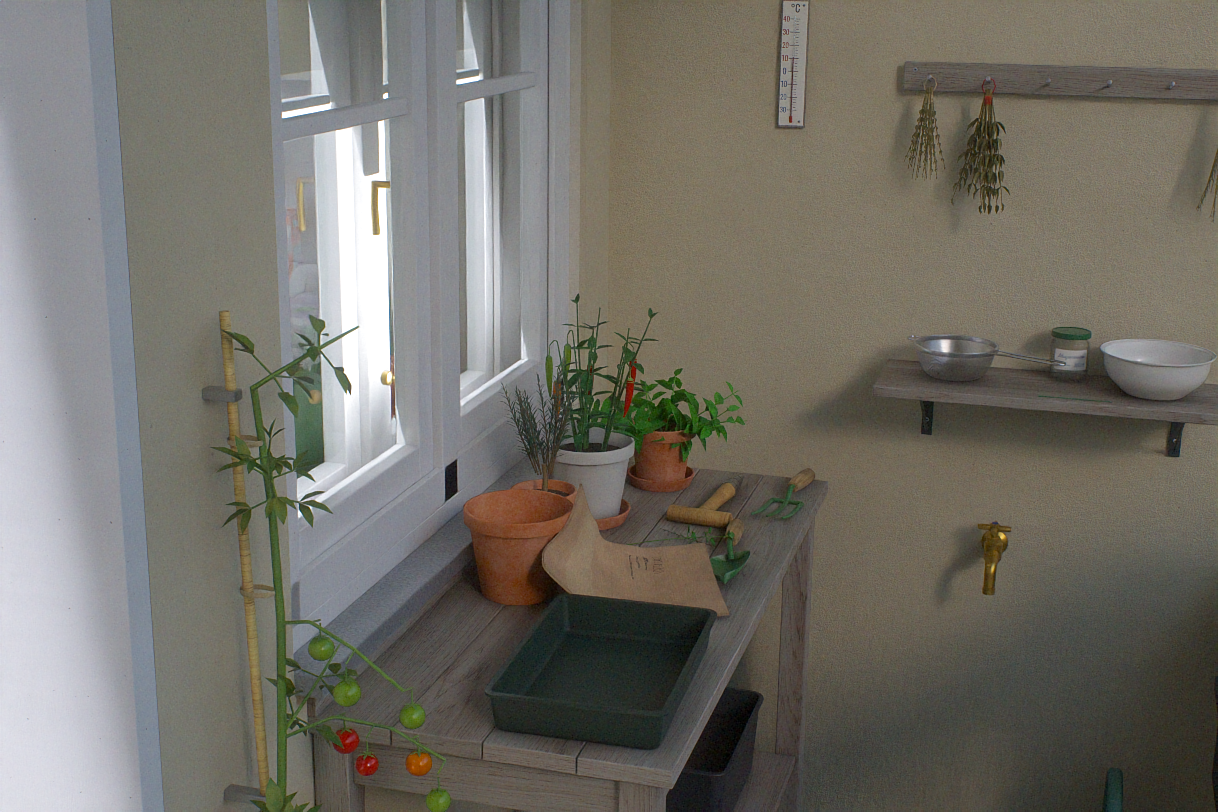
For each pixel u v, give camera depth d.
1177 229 2.872
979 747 3.219
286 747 1.832
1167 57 2.807
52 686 1.688
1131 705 3.111
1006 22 2.867
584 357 3.088
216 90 1.713
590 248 3.063
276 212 1.930
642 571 2.494
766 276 3.103
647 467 2.929
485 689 2.009
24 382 1.604
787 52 2.976
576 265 3.046
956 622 3.168
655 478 2.930
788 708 3.080
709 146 3.071
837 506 3.177
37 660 1.685
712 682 2.165
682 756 1.972
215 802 1.845
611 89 3.097
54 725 1.700
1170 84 2.746
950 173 2.958
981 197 2.954
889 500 3.145
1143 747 3.125
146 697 1.683
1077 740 3.158
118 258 1.565
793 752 3.099
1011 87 2.873
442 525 2.539
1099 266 2.925
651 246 3.152
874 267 3.040
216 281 1.746
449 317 2.491
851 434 3.133
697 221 3.114
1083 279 2.939
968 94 2.915
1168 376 2.748
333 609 2.179
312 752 2.080
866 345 3.081
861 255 3.041
